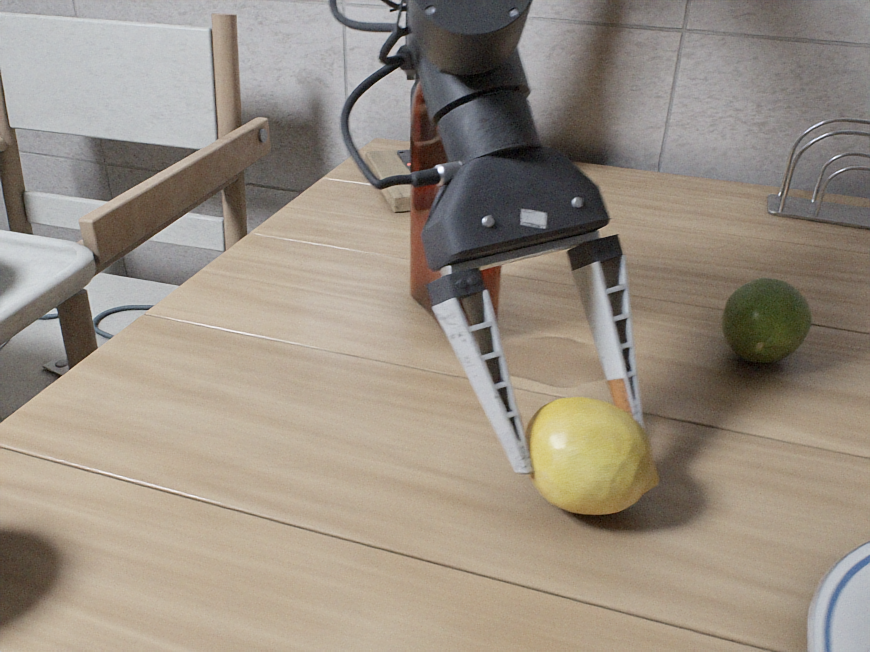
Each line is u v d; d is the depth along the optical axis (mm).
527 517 409
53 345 893
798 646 343
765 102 847
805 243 725
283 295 613
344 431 467
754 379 526
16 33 933
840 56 804
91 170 1180
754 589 370
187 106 910
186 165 769
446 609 357
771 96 842
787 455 457
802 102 836
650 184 853
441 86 399
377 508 412
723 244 718
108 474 430
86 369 517
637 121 899
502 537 396
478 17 337
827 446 466
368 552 385
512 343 559
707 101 865
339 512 409
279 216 750
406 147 945
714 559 386
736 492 429
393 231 726
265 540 390
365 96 987
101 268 696
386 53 407
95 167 1175
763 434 474
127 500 412
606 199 810
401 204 760
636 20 847
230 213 944
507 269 662
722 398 506
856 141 838
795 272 671
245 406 487
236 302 601
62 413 476
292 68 999
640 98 885
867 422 487
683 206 799
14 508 405
